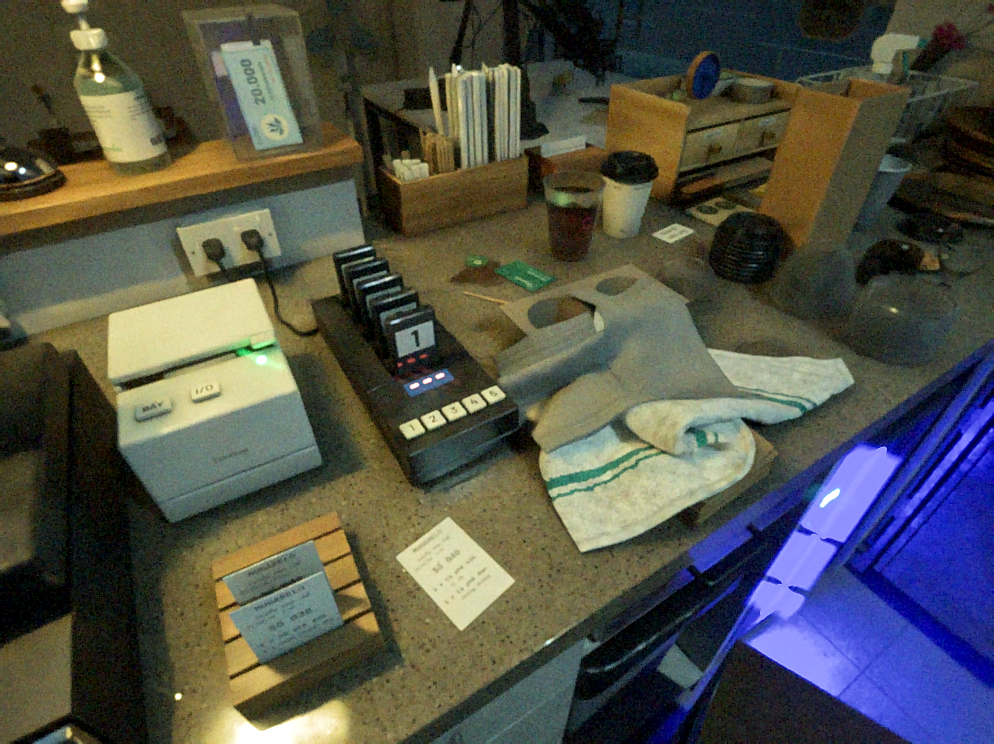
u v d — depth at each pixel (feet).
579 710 2.908
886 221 3.107
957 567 3.672
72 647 0.970
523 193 3.241
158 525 1.551
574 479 1.606
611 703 3.343
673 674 3.601
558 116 6.090
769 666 2.616
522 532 1.523
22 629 0.994
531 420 1.847
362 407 1.930
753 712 2.462
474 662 1.252
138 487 1.659
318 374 2.077
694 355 2.056
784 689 2.535
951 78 4.432
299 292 2.552
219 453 1.478
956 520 3.572
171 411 1.415
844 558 4.339
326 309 2.136
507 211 3.252
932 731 3.606
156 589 1.398
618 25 8.094
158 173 2.213
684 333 2.117
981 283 2.557
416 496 1.624
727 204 3.249
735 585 2.657
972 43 4.674
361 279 1.963
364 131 9.604
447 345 1.942
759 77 3.554
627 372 1.935
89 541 1.225
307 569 1.206
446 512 1.578
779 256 2.760
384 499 1.616
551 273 2.665
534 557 1.461
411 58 8.721
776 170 2.609
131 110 2.074
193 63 7.759
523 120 5.396
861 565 4.481
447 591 1.386
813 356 2.130
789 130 2.486
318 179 2.599
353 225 2.826
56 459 1.223
